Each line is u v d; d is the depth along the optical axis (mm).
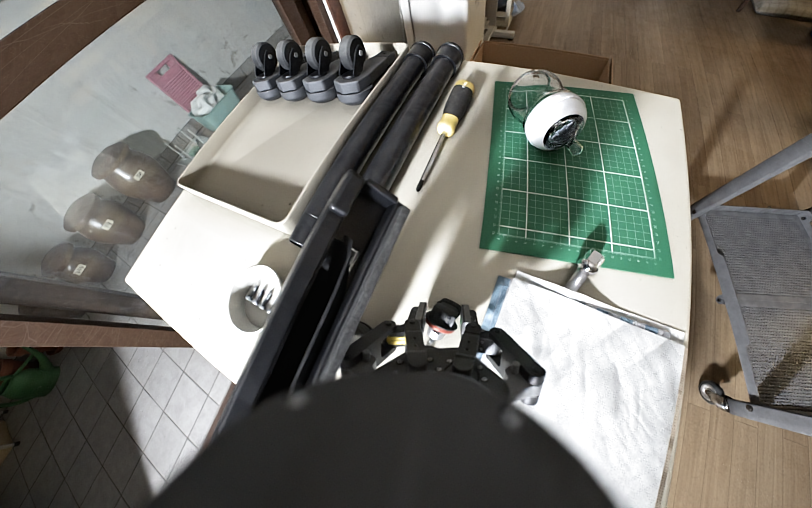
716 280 694
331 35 686
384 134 351
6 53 227
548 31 1356
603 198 256
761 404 449
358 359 154
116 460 823
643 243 229
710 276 703
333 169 293
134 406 903
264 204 339
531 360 144
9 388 886
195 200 386
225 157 407
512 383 135
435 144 327
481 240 264
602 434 176
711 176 828
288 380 161
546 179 277
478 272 255
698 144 891
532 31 1379
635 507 152
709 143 883
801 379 459
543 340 215
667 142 269
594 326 209
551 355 209
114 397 938
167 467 782
